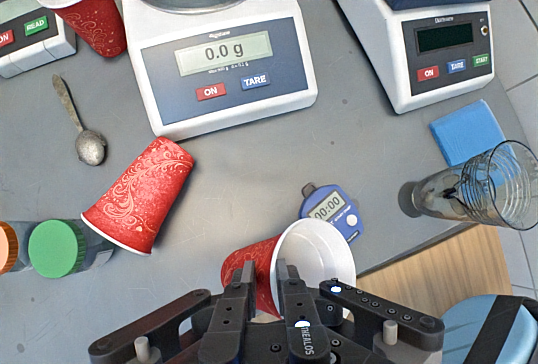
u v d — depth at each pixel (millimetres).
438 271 332
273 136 307
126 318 254
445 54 285
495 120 336
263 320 300
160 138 248
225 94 261
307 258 212
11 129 277
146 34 235
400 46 270
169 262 270
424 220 306
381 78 311
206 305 112
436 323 76
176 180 245
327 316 112
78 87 295
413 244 299
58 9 202
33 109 284
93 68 301
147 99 250
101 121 290
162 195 234
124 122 293
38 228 195
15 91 286
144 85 245
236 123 290
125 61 307
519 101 349
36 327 240
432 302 323
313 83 282
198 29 243
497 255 345
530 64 312
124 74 304
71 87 294
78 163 279
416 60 277
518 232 412
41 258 191
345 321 114
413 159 320
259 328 87
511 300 168
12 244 194
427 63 282
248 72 262
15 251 197
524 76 327
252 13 250
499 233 455
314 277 204
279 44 261
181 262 272
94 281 258
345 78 331
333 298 108
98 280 258
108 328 250
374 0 268
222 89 258
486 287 334
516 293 436
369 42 306
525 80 329
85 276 258
